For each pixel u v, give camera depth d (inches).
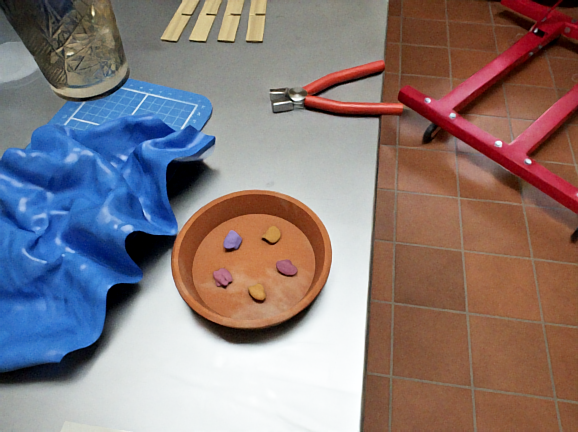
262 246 13.58
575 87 64.57
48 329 11.75
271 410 11.15
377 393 45.64
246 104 17.44
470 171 62.36
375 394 45.59
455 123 60.44
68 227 12.79
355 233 14.10
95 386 11.45
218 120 16.93
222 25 20.16
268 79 18.29
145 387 11.45
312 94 17.56
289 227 13.98
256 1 21.26
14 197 13.24
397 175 61.98
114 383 11.50
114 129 14.98
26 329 11.92
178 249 12.72
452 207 58.86
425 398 45.39
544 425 43.98
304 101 17.16
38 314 12.30
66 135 14.17
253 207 14.13
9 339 11.53
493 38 79.79
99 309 11.71
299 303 11.79
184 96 17.48
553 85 72.72
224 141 16.32
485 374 46.76
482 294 51.88
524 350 48.19
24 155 13.40
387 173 62.12
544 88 72.28
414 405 45.01
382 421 44.16
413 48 78.05
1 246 12.49
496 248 55.37
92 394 11.34
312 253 13.45
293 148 16.15
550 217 58.02
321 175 15.44
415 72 74.40
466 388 46.01
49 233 13.23
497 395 45.57
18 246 12.30
